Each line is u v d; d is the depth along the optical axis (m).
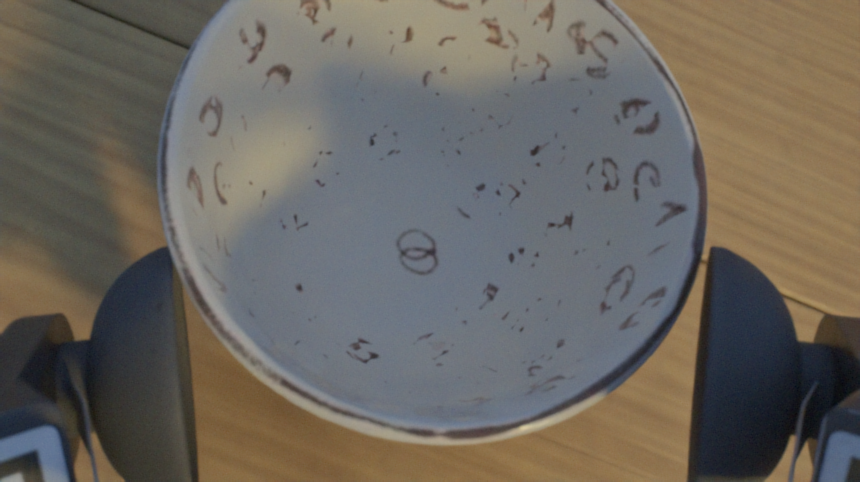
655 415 0.151
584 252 0.134
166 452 0.079
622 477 0.145
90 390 0.084
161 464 0.080
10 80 0.147
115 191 0.143
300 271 0.138
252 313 0.110
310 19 0.117
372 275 0.143
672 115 0.109
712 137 0.181
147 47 0.156
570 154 0.138
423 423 0.085
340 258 0.143
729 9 0.198
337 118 0.143
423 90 0.146
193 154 0.098
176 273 0.108
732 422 0.077
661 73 0.110
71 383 0.084
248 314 0.105
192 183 0.097
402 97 0.146
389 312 0.141
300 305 0.133
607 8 0.112
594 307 0.121
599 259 0.128
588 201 0.135
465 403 0.111
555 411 0.089
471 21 0.128
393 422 0.085
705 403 0.078
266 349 0.090
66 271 0.136
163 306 0.081
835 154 0.188
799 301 0.171
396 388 0.123
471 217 0.153
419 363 0.135
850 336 0.081
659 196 0.113
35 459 0.063
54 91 0.148
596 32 0.116
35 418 0.063
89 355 0.085
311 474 0.133
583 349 0.110
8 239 0.136
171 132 0.091
